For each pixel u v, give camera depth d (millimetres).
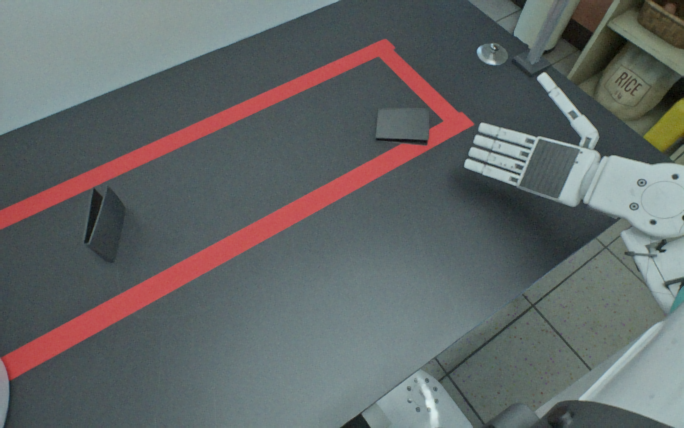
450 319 617
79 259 659
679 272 447
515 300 1436
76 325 607
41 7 670
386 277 649
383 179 742
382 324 612
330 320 615
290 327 609
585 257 1520
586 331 1385
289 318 616
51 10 681
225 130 795
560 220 704
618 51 1806
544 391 1291
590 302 1435
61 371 575
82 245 672
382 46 920
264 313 619
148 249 669
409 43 927
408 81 866
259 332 605
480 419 1253
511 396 1283
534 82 869
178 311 619
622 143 789
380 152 772
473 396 1282
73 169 746
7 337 598
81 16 712
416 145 781
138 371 576
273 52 907
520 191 732
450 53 912
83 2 698
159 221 695
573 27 2062
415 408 923
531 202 721
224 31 889
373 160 763
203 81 861
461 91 854
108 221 642
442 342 600
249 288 638
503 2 2282
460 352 1347
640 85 1584
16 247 669
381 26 955
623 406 86
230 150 771
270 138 787
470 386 1296
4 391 544
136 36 791
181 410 553
